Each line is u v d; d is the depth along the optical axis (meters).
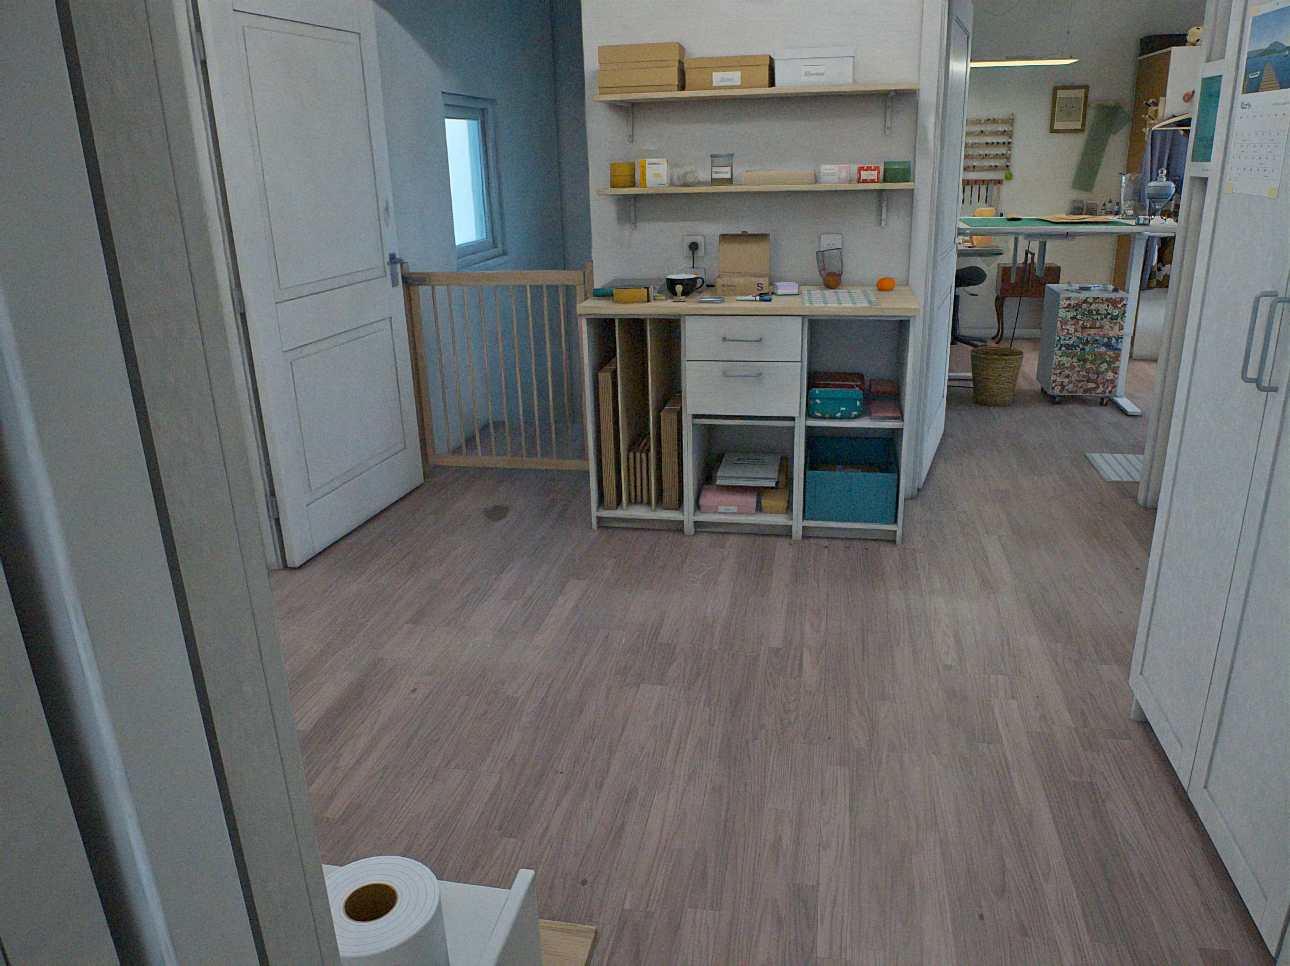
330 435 3.590
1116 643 2.757
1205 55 3.226
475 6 4.842
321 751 2.367
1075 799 2.103
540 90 5.968
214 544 0.303
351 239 3.635
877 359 3.781
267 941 0.339
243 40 2.981
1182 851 1.930
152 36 0.265
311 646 2.889
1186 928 1.735
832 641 2.828
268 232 3.172
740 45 3.511
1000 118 6.630
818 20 3.431
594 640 2.879
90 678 0.245
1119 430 4.801
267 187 3.141
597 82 3.655
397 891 0.761
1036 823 2.033
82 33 0.239
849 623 2.932
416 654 2.826
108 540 0.248
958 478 4.177
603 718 2.477
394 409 4.028
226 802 0.317
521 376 5.821
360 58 3.612
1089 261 6.900
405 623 3.018
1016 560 3.335
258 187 3.106
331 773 2.280
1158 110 5.855
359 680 2.691
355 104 3.594
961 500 3.917
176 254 0.280
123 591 0.254
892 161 3.464
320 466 3.541
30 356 0.220
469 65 4.799
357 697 2.605
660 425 3.748
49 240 0.224
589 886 1.902
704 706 2.517
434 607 3.121
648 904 1.850
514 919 0.823
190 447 0.290
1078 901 1.814
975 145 6.754
